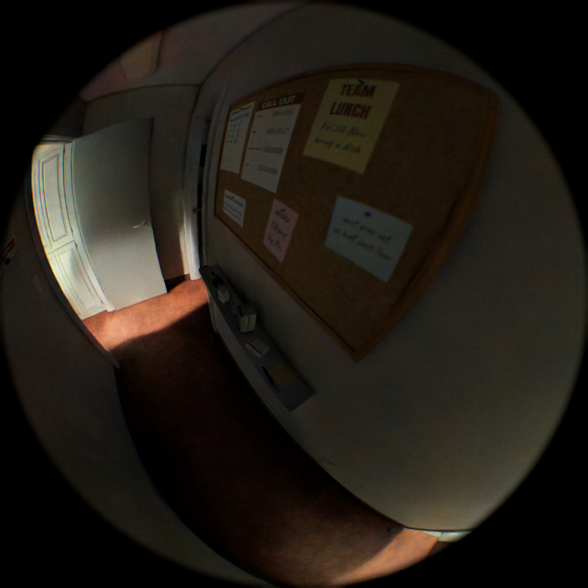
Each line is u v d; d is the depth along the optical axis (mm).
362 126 173
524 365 71
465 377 168
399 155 160
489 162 64
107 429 378
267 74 223
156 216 1324
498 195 80
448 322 190
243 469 796
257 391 1201
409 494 257
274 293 539
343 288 322
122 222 985
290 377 564
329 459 679
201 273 858
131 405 816
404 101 101
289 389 536
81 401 287
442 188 138
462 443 148
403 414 282
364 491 519
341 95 158
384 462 354
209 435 935
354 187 236
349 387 401
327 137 225
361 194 232
